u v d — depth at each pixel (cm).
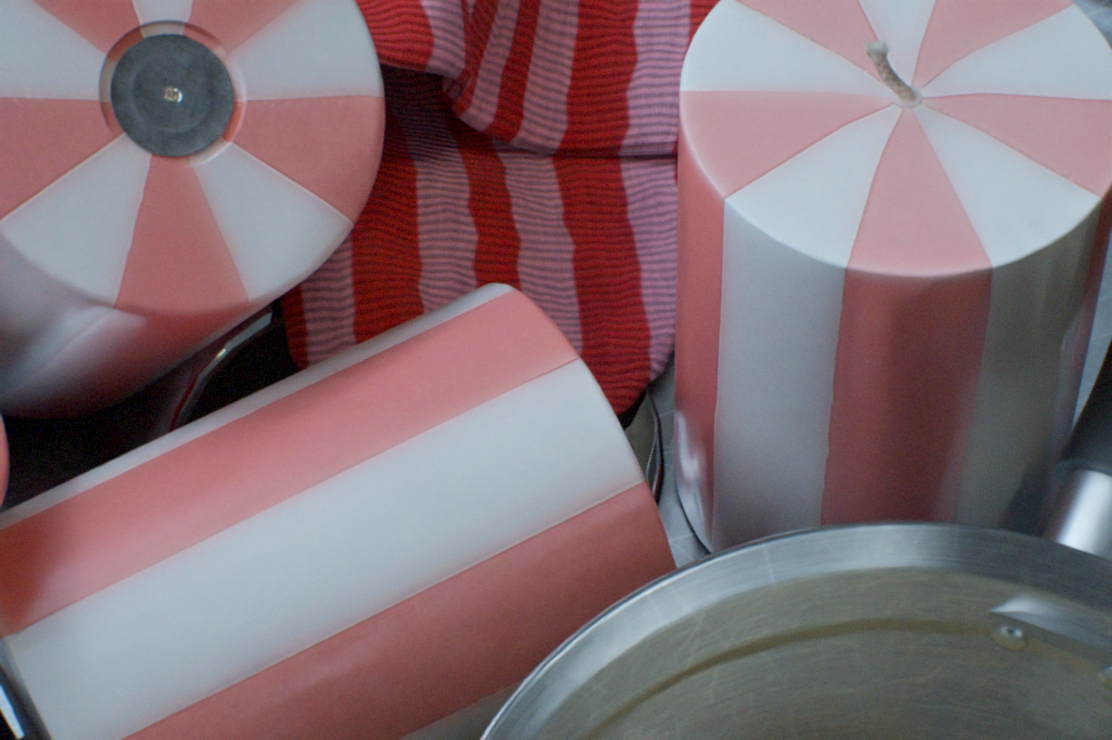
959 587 43.0
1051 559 42.3
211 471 43.7
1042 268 42.3
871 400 44.2
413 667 43.2
